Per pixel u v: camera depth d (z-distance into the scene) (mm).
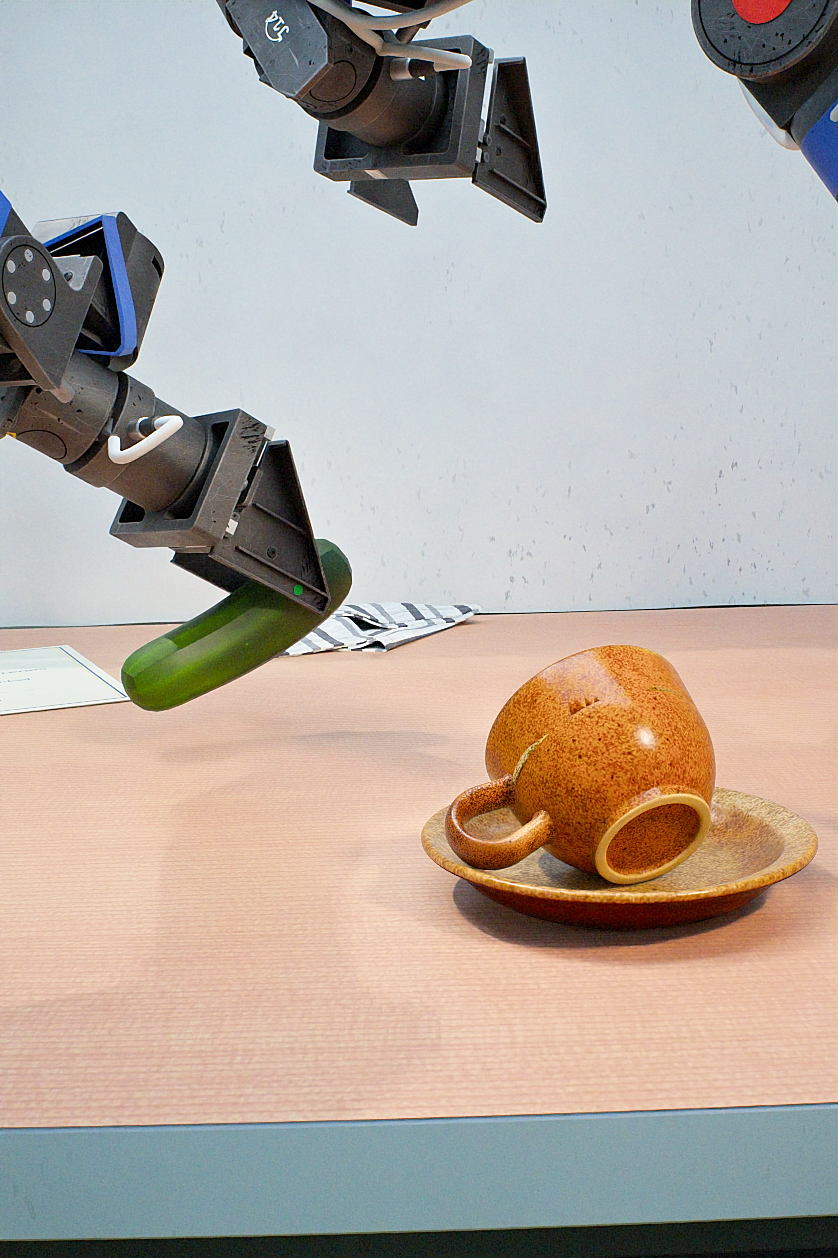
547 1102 345
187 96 1211
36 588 1281
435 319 1249
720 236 1237
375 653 1067
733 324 1249
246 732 794
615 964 433
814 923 463
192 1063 372
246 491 708
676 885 479
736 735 749
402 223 1237
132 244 691
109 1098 353
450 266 1239
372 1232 345
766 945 445
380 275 1245
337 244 1238
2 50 1207
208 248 1228
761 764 683
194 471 702
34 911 498
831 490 1264
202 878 531
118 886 524
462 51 716
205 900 506
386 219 1237
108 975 436
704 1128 340
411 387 1261
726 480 1273
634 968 430
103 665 1047
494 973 429
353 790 657
